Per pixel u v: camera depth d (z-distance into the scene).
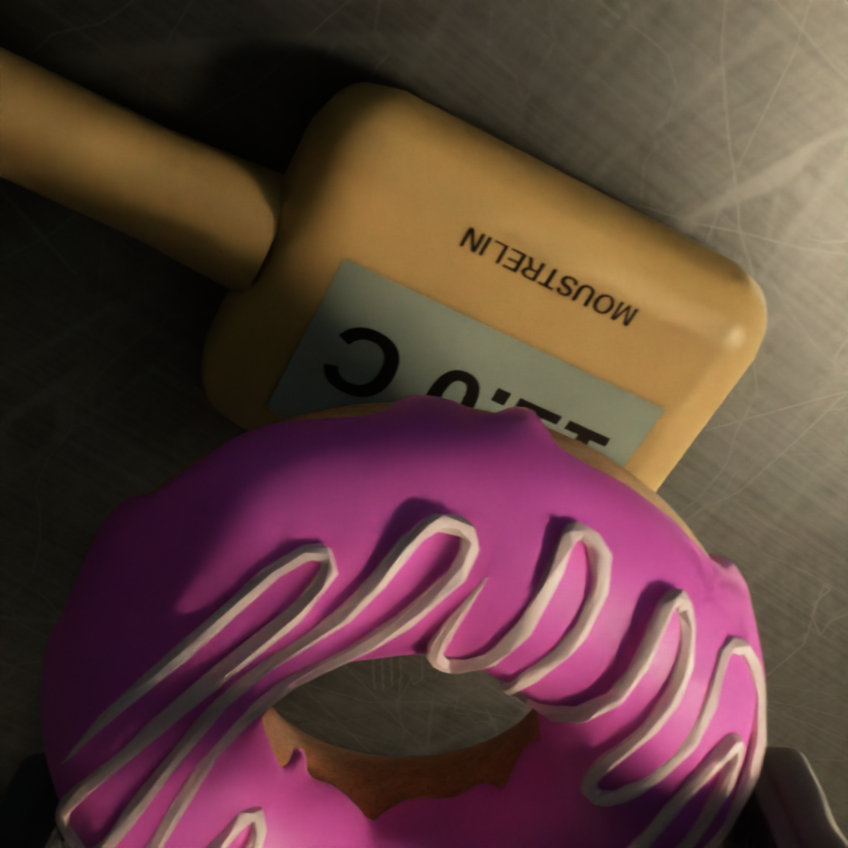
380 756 0.212
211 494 0.154
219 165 0.199
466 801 0.196
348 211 0.193
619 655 0.158
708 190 0.219
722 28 0.204
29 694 0.272
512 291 0.201
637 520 0.160
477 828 0.193
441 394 0.210
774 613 0.269
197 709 0.164
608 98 0.210
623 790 0.170
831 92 0.211
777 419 0.244
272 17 0.201
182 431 0.240
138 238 0.203
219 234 0.198
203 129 0.210
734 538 0.258
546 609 0.154
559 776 0.178
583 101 0.210
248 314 0.204
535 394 0.210
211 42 0.202
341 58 0.204
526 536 0.153
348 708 0.278
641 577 0.158
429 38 0.203
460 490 0.152
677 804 0.172
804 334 0.234
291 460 0.153
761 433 0.245
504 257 0.198
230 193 0.197
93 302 0.225
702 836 0.180
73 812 0.177
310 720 0.280
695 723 0.165
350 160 0.190
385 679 0.274
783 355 0.236
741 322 0.208
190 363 0.232
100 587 0.164
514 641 0.155
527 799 0.187
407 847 0.194
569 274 0.200
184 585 0.154
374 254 0.196
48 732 0.175
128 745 0.165
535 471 0.156
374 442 0.154
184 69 0.204
